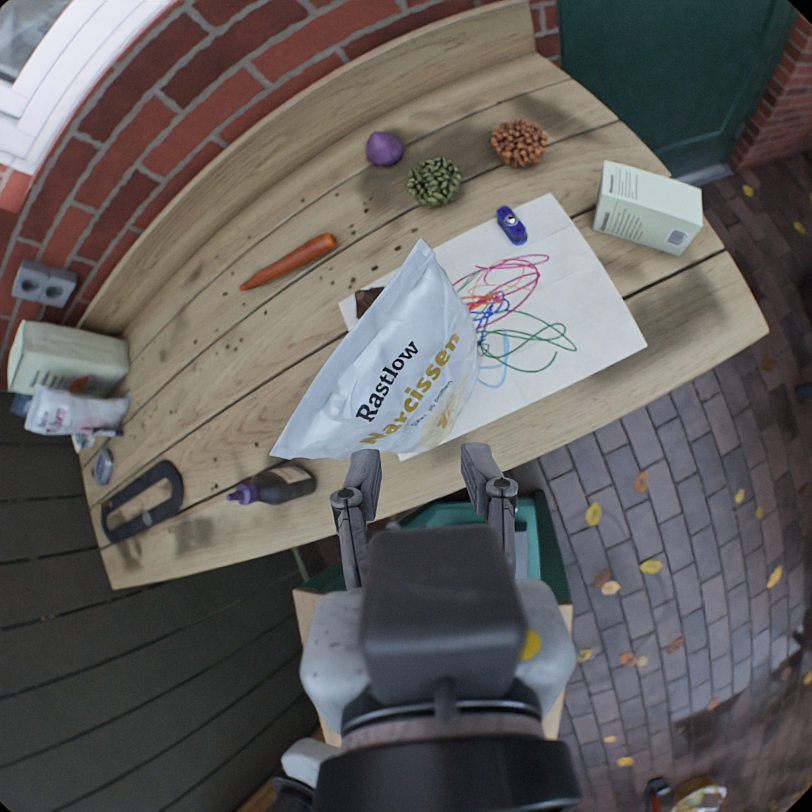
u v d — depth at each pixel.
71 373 0.501
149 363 0.584
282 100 0.374
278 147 0.430
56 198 0.306
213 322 0.519
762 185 0.789
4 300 0.374
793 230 0.740
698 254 0.286
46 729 0.274
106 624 0.595
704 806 0.443
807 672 0.523
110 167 0.327
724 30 0.257
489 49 0.347
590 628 1.009
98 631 0.564
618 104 0.581
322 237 0.421
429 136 0.409
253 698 0.848
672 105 0.573
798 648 0.594
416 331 0.200
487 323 0.371
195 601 0.890
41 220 0.316
